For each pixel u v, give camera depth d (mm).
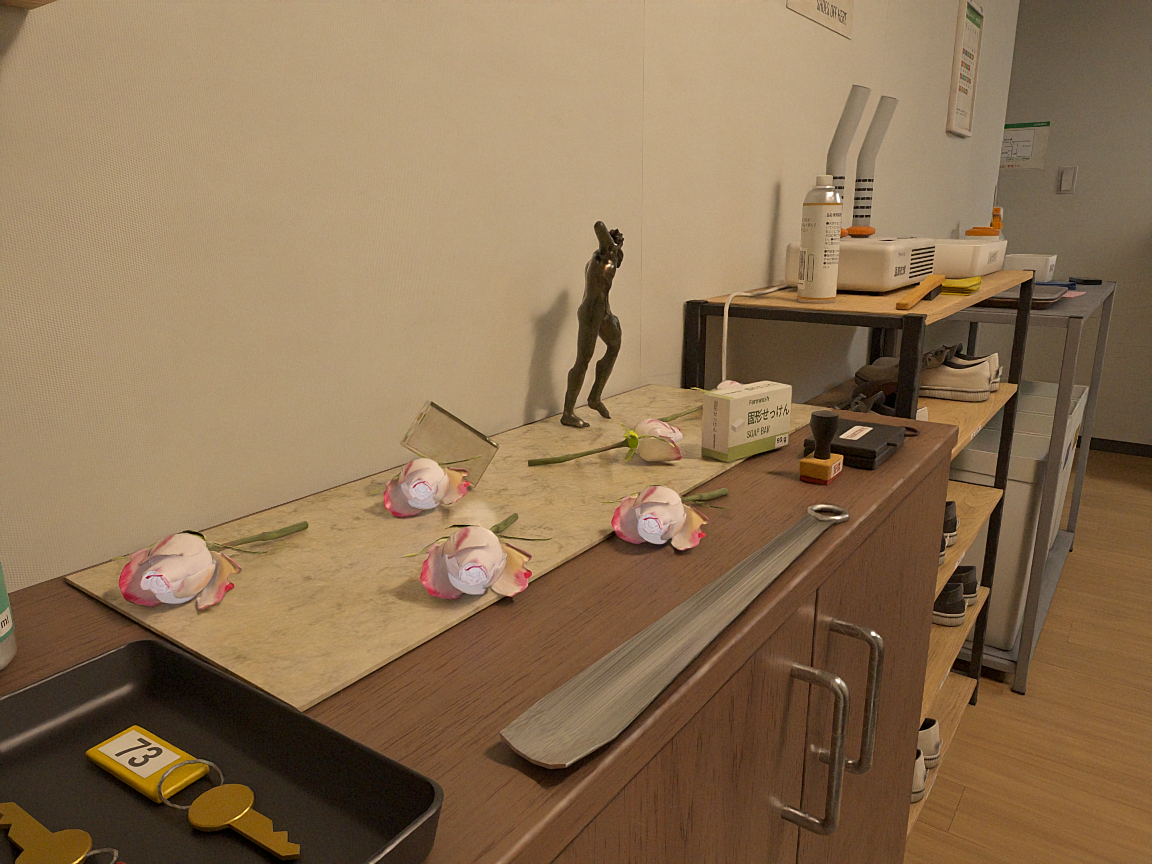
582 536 552
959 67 2062
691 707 391
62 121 471
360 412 681
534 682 388
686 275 1102
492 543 462
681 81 1018
